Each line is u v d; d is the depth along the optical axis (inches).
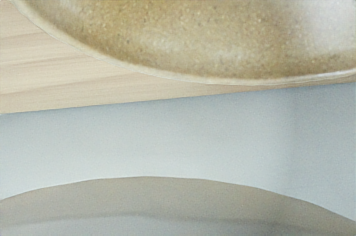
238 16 8.56
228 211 2.79
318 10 8.47
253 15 8.56
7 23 9.47
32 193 3.26
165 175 11.16
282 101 11.26
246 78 8.70
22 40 9.85
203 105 11.47
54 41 9.88
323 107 11.10
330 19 8.47
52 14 7.58
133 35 8.31
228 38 8.63
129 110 11.65
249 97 11.38
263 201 2.95
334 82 11.00
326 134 10.93
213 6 8.48
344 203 10.49
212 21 8.55
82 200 2.96
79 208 2.88
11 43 9.91
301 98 11.22
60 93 11.24
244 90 11.22
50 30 7.65
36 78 10.81
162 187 3.05
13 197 3.30
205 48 8.62
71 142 11.63
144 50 8.40
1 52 10.12
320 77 8.63
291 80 8.69
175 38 8.51
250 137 11.14
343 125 10.93
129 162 11.34
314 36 8.57
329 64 8.58
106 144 11.51
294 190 10.71
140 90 11.19
